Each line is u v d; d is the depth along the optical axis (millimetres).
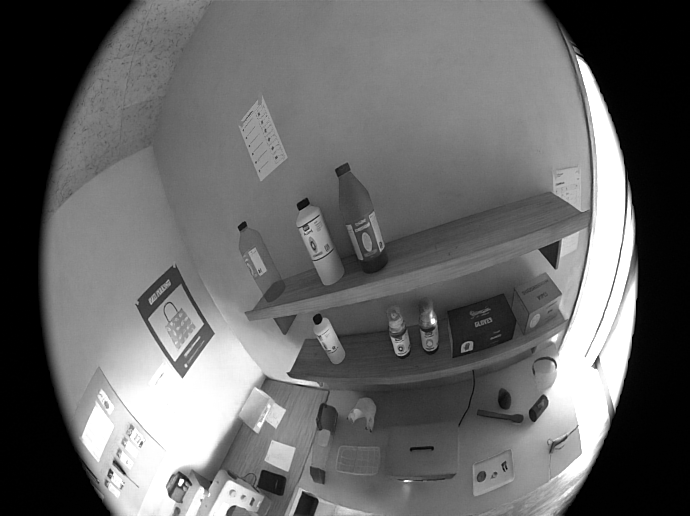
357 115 383
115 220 432
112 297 399
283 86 385
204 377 908
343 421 835
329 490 544
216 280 961
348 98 366
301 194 536
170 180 728
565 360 511
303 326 836
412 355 528
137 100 263
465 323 423
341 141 428
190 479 468
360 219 371
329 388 1074
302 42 304
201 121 496
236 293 928
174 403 643
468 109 273
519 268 377
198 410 783
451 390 667
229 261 819
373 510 408
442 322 554
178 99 453
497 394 491
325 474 619
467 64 211
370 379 528
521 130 216
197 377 860
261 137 477
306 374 660
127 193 507
